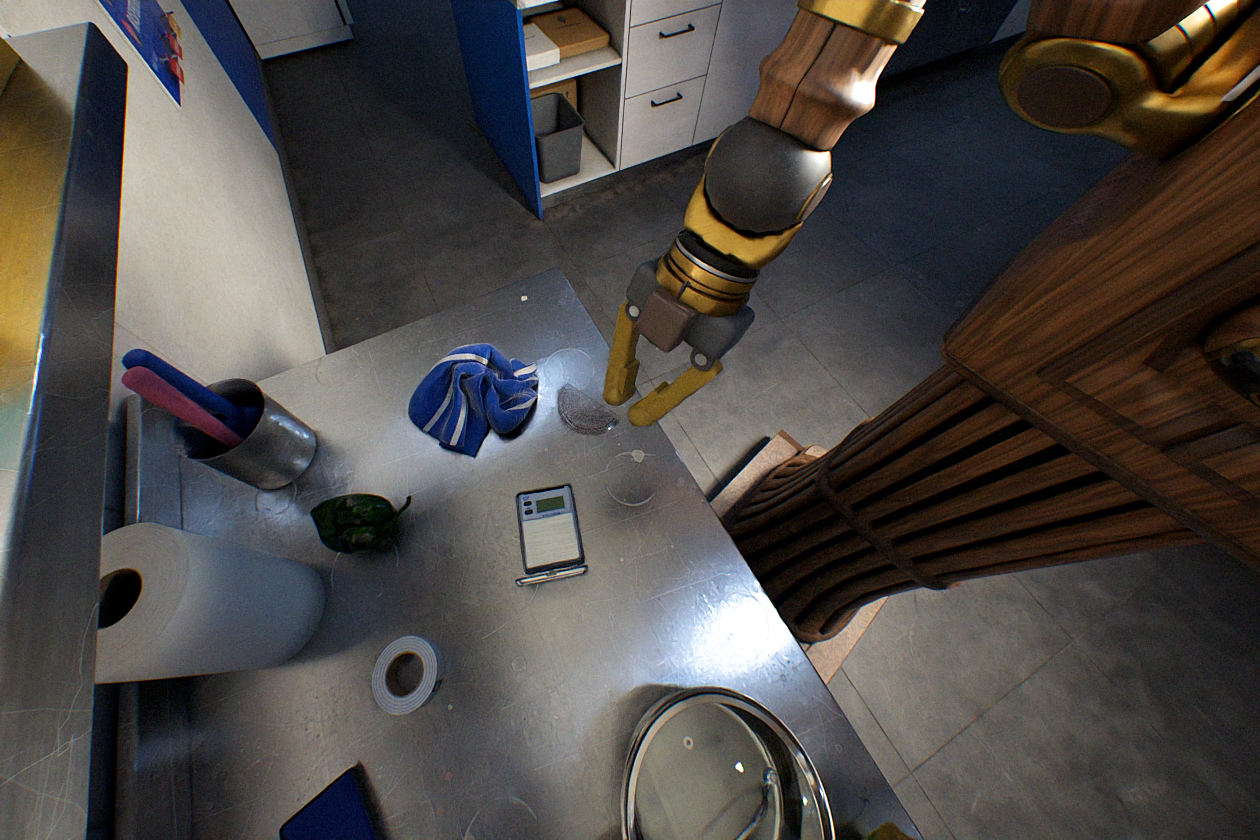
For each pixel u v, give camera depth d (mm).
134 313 750
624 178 2313
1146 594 1325
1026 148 2415
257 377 1079
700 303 314
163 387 460
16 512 136
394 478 640
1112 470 440
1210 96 308
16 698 117
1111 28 305
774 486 1218
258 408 608
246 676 522
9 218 204
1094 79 336
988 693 1211
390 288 1981
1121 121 346
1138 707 1190
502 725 495
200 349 894
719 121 2232
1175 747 1148
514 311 790
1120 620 1292
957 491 644
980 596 1329
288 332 1405
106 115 273
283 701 509
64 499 150
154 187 983
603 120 2111
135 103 1060
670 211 2206
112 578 378
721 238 307
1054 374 426
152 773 441
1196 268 324
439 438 661
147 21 1324
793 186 263
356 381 723
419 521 609
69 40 291
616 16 1700
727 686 510
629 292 355
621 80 1820
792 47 241
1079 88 347
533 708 502
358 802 455
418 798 466
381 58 3027
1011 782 1119
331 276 2024
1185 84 317
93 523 157
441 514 613
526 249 2090
